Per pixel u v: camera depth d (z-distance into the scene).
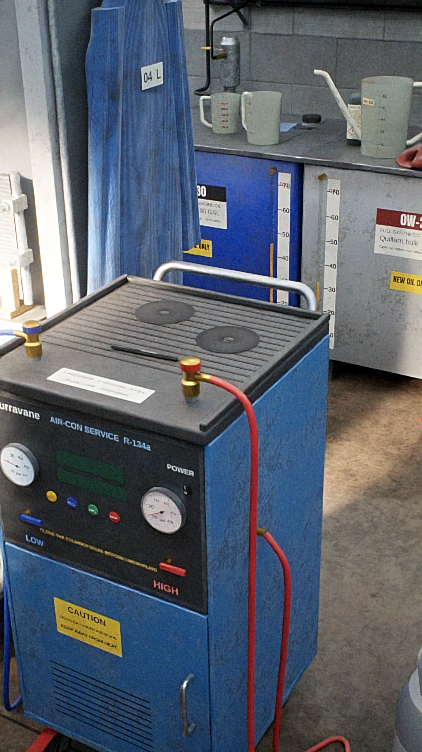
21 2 1.990
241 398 1.602
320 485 2.110
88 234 2.248
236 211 3.800
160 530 1.697
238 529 1.760
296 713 2.351
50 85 2.062
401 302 3.606
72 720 2.096
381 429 3.562
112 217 2.245
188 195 2.528
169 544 1.722
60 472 1.787
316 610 2.272
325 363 1.979
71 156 2.206
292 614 2.125
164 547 1.731
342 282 3.694
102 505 1.768
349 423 3.606
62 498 1.815
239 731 1.985
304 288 2.016
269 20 4.154
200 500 1.641
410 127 3.951
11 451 1.813
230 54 4.071
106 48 2.094
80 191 2.263
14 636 2.077
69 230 2.202
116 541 1.789
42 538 1.893
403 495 3.176
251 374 1.744
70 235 2.207
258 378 1.700
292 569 2.064
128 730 2.009
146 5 2.180
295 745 2.264
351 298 3.703
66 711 2.094
